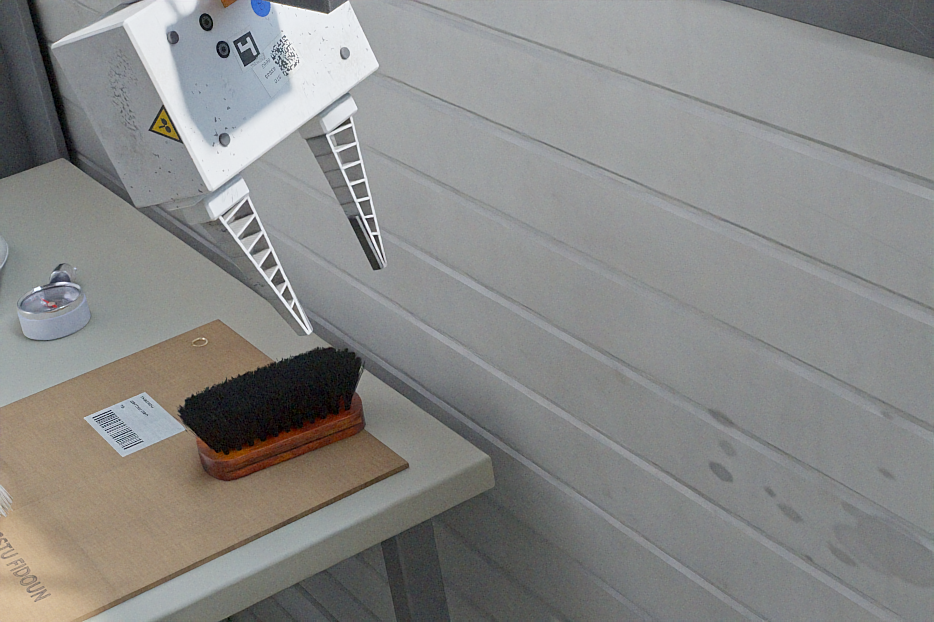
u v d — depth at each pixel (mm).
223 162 806
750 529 973
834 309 831
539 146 1016
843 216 800
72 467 1221
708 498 1000
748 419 930
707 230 897
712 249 900
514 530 1239
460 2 1027
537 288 1076
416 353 1271
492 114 1044
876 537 870
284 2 762
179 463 1205
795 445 901
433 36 1071
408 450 1185
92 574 1100
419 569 1207
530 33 973
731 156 856
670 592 1075
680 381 974
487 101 1043
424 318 1236
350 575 1581
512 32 989
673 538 1047
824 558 917
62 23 1706
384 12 1115
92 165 1802
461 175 1107
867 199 781
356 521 1119
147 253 1539
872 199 778
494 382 1178
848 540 892
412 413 1228
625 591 1127
